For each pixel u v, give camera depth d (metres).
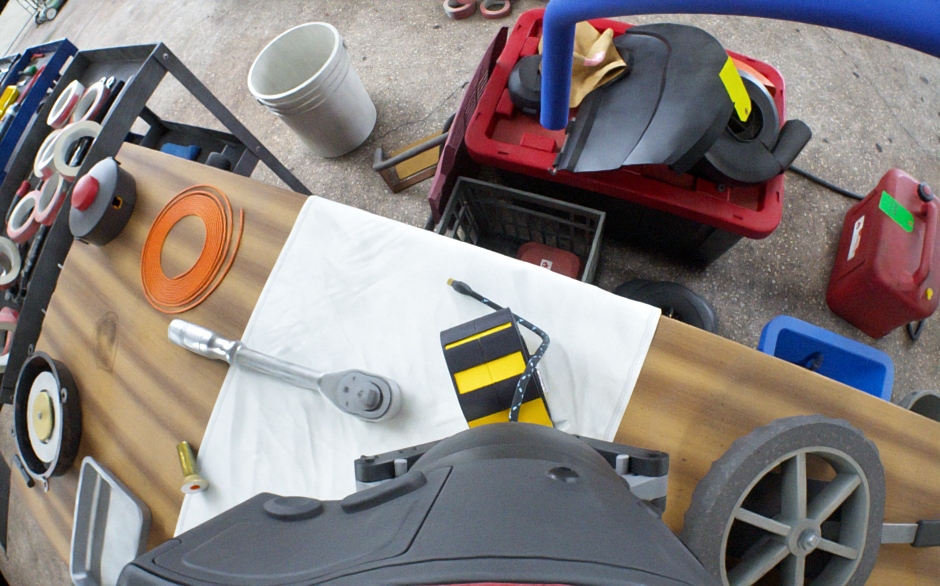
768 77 0.920
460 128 1.125
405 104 1.525
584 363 0.365
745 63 0.936
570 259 1.169
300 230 0.444
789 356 1.035
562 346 0.372
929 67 1.214
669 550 0.055
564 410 0.357
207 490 0.388
